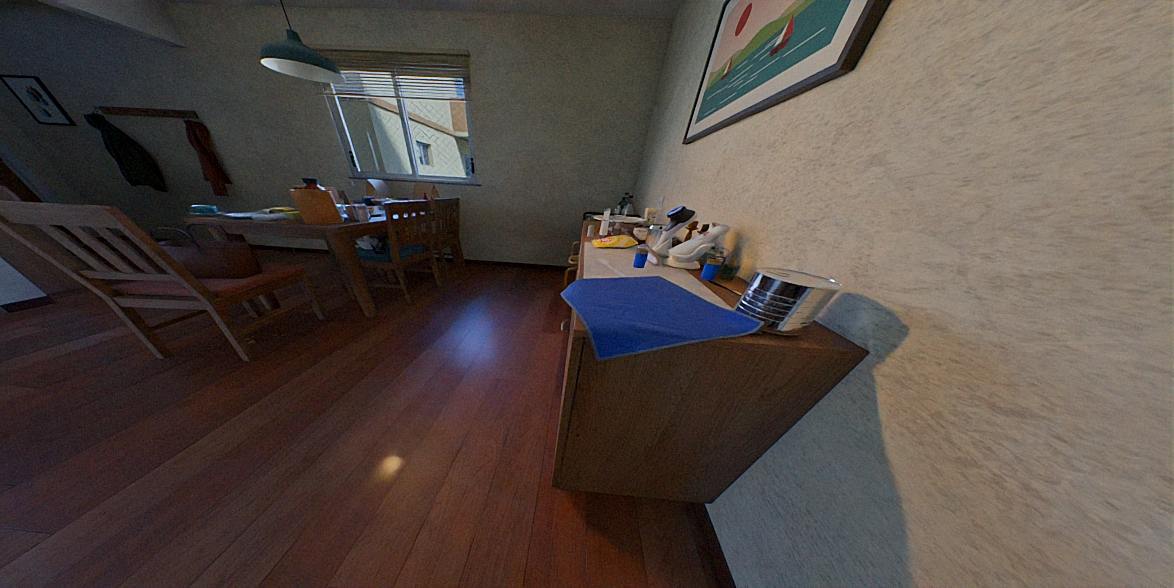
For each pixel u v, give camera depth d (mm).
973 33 311
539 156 2259
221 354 1269
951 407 290
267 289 1280
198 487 737
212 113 2259
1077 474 216
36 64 2154
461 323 1670
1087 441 214
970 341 283
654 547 667
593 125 2107
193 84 2151
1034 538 231
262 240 2927
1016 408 249
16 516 657
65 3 1550
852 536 367
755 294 409
